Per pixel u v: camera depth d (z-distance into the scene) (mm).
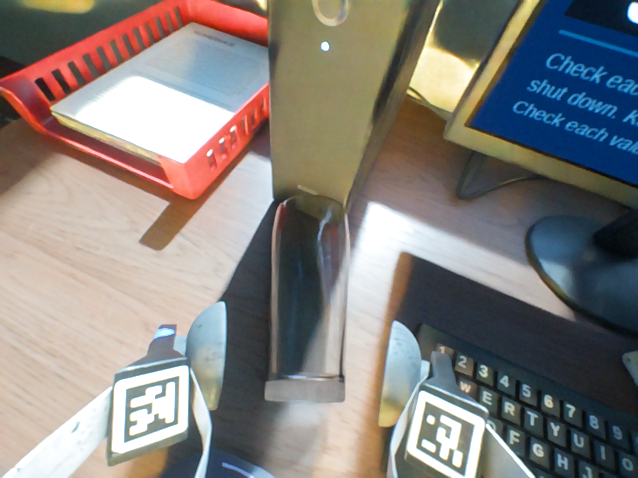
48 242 317
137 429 81
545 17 220
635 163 267
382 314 316
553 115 265
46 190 351
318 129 264
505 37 239
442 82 518
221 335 108
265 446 244
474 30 447
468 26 446
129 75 441
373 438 256
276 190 356
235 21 531
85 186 360
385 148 462
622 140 258
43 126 399
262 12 551
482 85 270
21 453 225
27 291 288
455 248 374
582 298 345
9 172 358
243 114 382
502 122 286
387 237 371
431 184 431
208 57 490
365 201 399
